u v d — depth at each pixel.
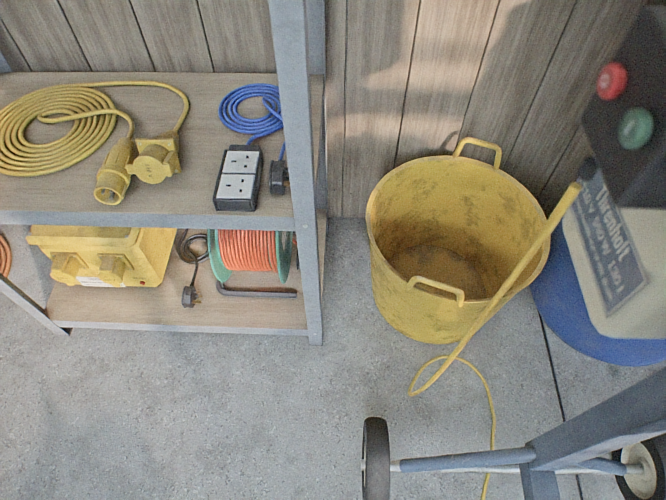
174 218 0.752
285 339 1.215
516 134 1.120
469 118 1.084
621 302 0.393
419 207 1.263
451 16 0.874
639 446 0.959
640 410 0.511
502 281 1.206
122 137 0.796
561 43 0.912
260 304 1.162
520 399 1.127
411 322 1.103
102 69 0.996
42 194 0.766
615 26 0.876
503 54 0.938
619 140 0.307
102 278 1.028
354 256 1.366
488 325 1.241
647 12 0.281
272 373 1.163
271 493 1.007
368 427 0.925
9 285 1.023
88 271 1.108
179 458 1.046
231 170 0.757
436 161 1.138
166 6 0.872
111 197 0.735
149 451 1.054
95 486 1.009
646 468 0.926
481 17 0.873
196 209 0.748
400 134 1.135
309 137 0.591
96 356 1.184
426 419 1.100
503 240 1.195
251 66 0.983
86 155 0.810
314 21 0.859
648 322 0.396
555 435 0.715
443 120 1.092
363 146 1.172
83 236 0.992
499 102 1.041
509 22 0.879
